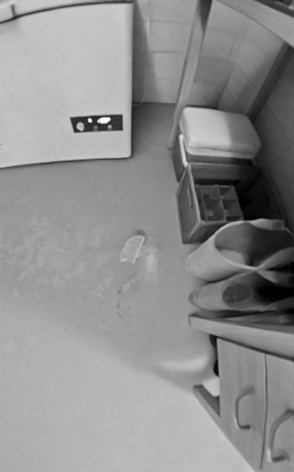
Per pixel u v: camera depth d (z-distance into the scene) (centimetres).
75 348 76.3
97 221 96.8
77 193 102.0
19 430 60.0
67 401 67.8
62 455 57.4
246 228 70.8
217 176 87.1
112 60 55.1
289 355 24.6
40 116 74.8
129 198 102.0
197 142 75.6
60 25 40.5
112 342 78.1
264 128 86.9
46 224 95.2
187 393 71.1
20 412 63.6
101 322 80.8
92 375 72.7
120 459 58.6
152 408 68.5
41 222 95.5
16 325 77.8
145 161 111.1
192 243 92.3
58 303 82.6
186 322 82.0
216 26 75.8
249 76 88.0
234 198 93.2
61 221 96.1
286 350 25.5
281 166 79.4
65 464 55.5
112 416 66.6
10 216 96.0
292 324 48.3
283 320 79.5
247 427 27.8
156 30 81.4
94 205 99.8
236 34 78.5
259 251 84.9
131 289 86.2
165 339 79.3
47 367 72.5
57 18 38.0
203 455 59.4
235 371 38.7
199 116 80.1
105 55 53.1
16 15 33.5
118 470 56.1
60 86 62.7
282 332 27.2
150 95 127.0
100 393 70.1
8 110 68.2
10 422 61.0
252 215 92.1
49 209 98.2
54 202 99.7
